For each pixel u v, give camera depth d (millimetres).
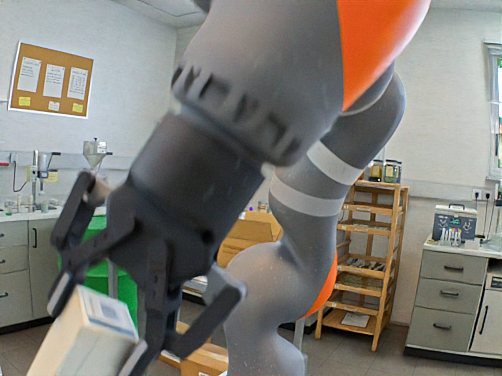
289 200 664
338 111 231
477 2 2716
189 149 210
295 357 783
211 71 202
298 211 663
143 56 4193
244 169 219
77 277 251
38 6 2873
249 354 738
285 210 674
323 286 759
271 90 199
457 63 3041
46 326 2652
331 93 213
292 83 200
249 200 239
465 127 3048
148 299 226
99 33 3585
